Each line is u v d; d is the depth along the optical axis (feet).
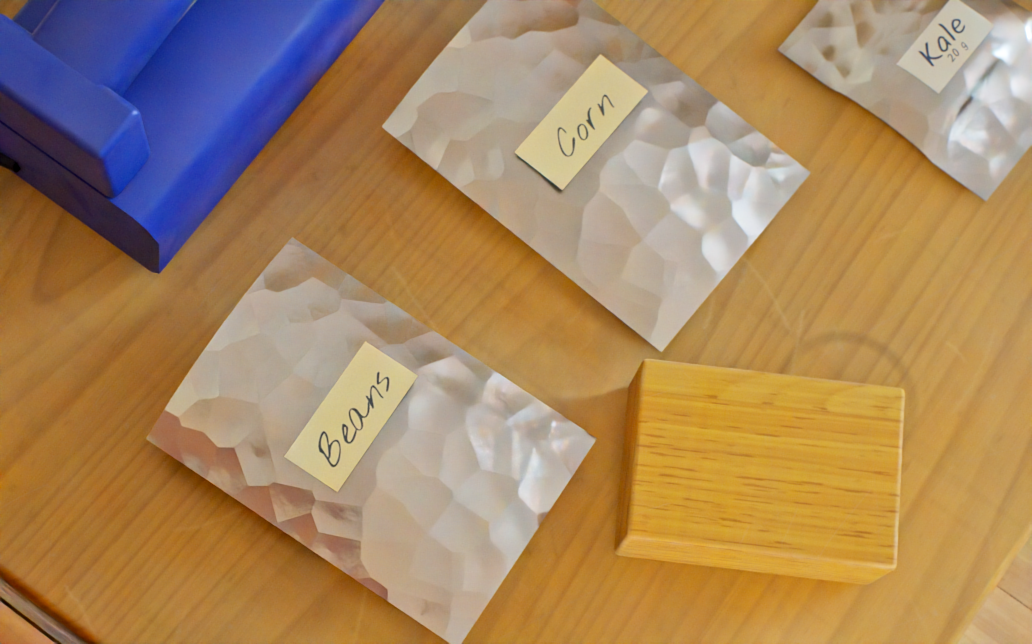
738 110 2.144
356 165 2.124
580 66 2.082
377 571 1.971
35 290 2.085
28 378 2.059
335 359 1.992
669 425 1.939
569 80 2.075
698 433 1.937
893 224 2.109
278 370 1.982
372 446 1.975
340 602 1.998
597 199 2.055
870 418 1.942
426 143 2.076
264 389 1.978
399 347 2.014
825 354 2.070
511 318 2.079
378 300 2.039
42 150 1.930
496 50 2.074
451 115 2.068
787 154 2.107
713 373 1.954
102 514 2.021
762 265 2.096
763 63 2.159
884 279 2.093
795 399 1.947
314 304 2.012
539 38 2.084
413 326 2.034
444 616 1.968
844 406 1.945
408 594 1.970
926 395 2.059
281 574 2.005
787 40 2.153
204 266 2.093
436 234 2.104
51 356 2.066
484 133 2.065
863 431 1.939
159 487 2.029
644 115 2.078
